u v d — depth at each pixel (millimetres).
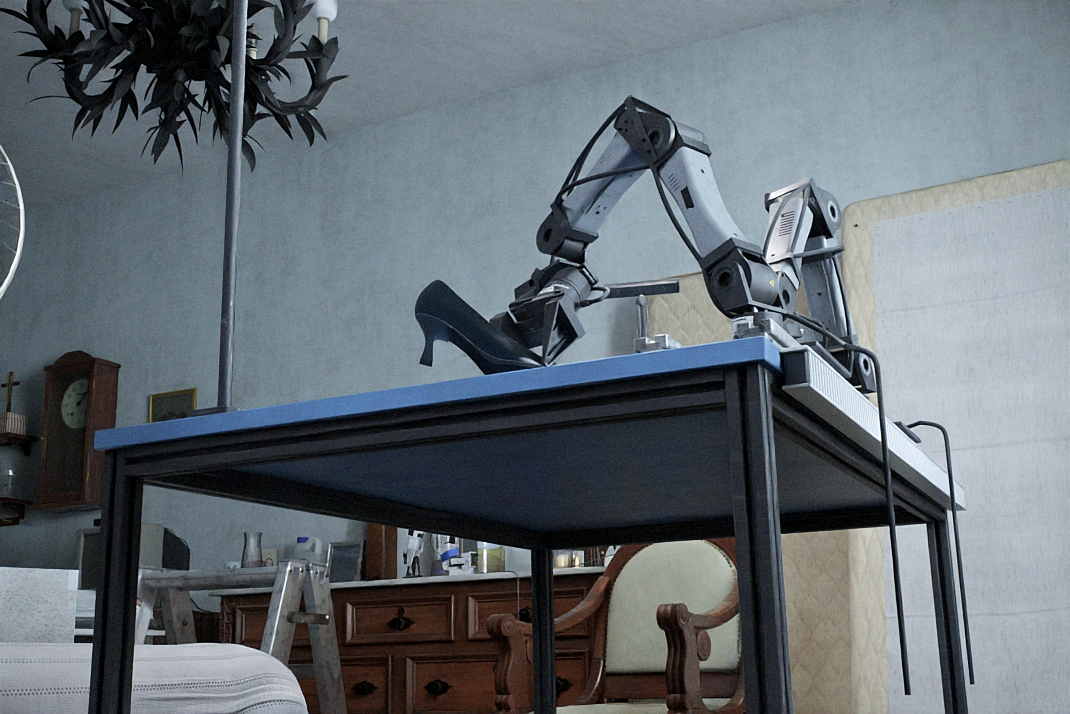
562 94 4741
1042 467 3018
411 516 2196
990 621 2921
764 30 4413
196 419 1515
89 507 5294
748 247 1573
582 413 1288
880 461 1753
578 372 1289
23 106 4903
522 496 2107
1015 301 3243
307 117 3210
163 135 3222
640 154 1696
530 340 1798
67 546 5398
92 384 5334
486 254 4742
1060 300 3184
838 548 3532
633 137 1712
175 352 5356
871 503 2314
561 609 3744
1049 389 3094
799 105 4291
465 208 4831
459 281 4771
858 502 2295
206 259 5390
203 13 3005
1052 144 3878
